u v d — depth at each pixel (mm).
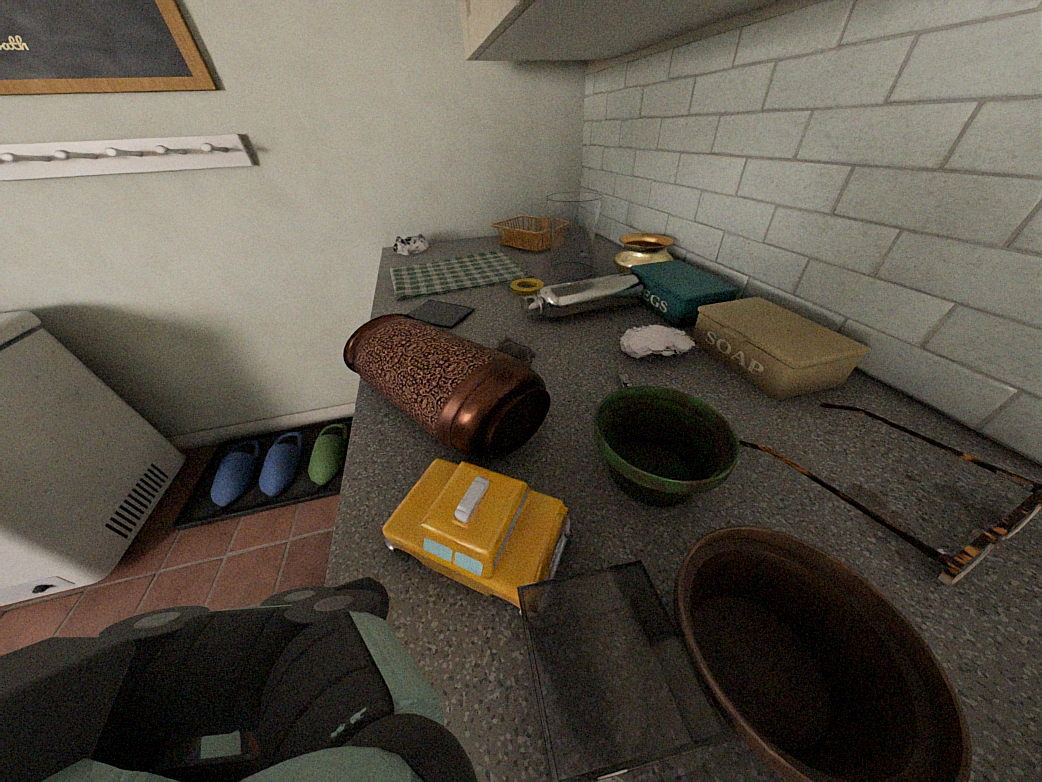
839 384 436
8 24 657
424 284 778
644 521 303
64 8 662
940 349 380
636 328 501
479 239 1091
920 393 405
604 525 301
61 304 960
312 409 1379
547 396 368
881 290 419
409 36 817
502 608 252
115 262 934
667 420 355
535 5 434
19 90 707
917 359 401
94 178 827
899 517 297
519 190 1085
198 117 809
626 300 626
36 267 899
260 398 1293
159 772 78
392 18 793
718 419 315
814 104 443
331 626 82
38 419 843
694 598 231
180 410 1240
